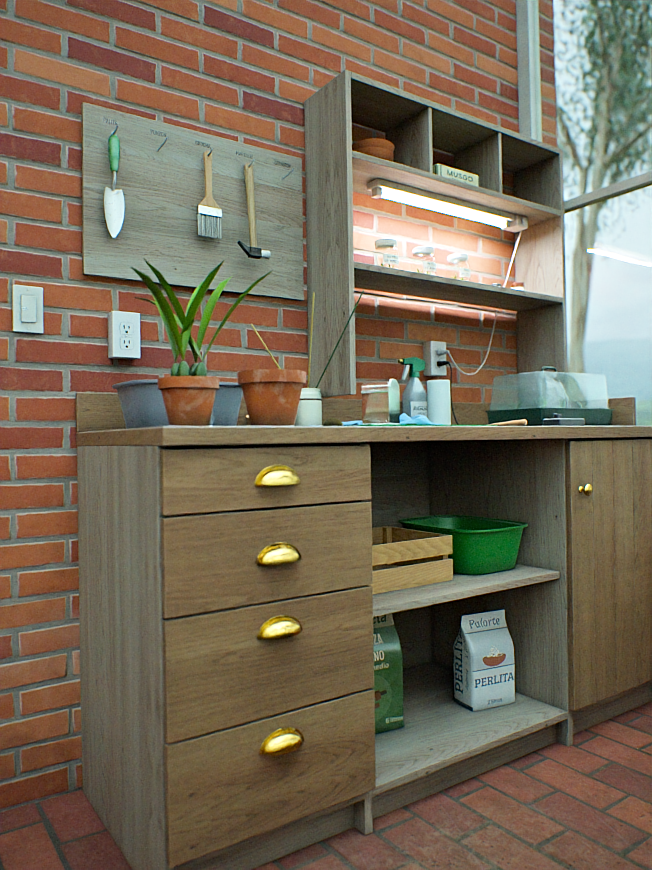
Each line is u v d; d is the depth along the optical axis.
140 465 1.295
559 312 2.472
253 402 1.428
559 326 2.473
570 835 1.457
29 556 1.629
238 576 1.289
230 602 1.278
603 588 1.950
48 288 1.664
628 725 2.013
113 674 1.450
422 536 1.894
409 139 2.177
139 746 1.316
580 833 1.467
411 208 2.348
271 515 1.332
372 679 1.467
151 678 1.256
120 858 1.400
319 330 2.033
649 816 1.523
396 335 2.298
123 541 1.384
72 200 1.702
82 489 1.643
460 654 1.936
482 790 1.657
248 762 1.293
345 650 1.427
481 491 2.138
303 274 2.090
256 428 1.302
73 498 1.689
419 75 2.381
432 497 2.323
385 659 1.769
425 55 2.399
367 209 2.240
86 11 1.728
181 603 1.223
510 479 2.042
